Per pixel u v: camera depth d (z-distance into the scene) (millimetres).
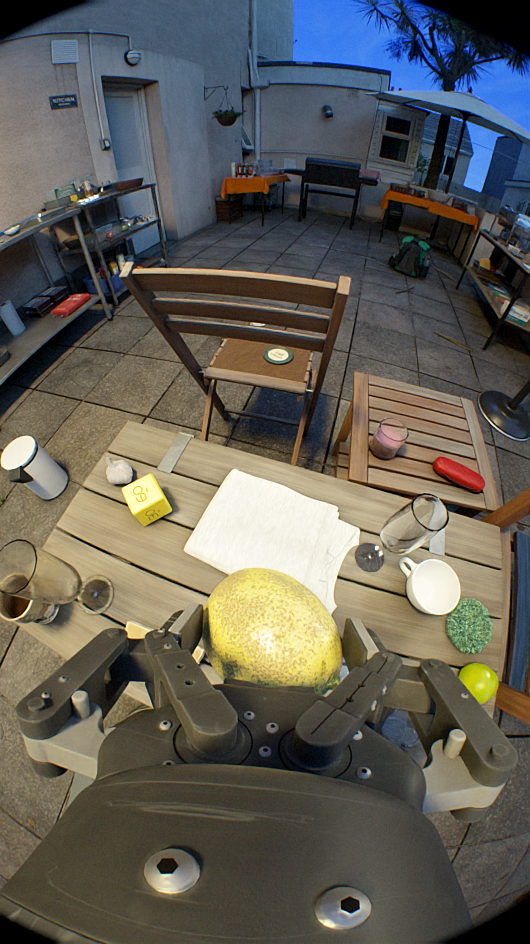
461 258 3092
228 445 1318
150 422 1400
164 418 1413
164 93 1586
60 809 533
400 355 1726
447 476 683
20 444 986
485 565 489
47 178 1318
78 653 86
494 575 471
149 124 1887
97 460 1279
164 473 602
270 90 2614
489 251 2663
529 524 1079
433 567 451
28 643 846
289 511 542
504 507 603
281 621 127
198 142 2498
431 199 2698
